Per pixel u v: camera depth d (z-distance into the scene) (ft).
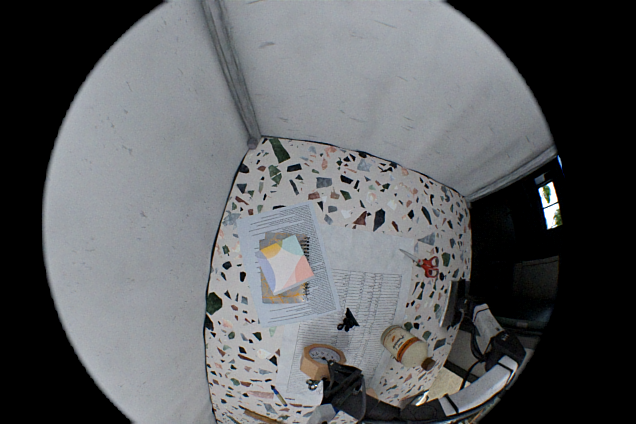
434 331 1.062
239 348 1.058
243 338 1.089
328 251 1.286
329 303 1.092
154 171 0.494
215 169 1.081
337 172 1.457
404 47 0.316
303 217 1.243
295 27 0.357
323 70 0.701
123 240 0.357
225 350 1.040
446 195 1.449
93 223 0.169
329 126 1.288
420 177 1.486
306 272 1.024
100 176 0.174
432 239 1.316
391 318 1.140
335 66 0.650
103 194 0.212
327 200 1.388
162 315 0.582
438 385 2.111
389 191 1.425
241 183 1.421
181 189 0.746
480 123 0.451
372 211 1.372
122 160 0.273
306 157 1.492
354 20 0.248
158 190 0.561
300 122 1.285
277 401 0.877
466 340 1.144
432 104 0.632
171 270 0.722
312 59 0.617
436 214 1.383
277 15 0.253
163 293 0.632
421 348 0.630
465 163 0.951
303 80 0.812
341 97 0.919
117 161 0.246
